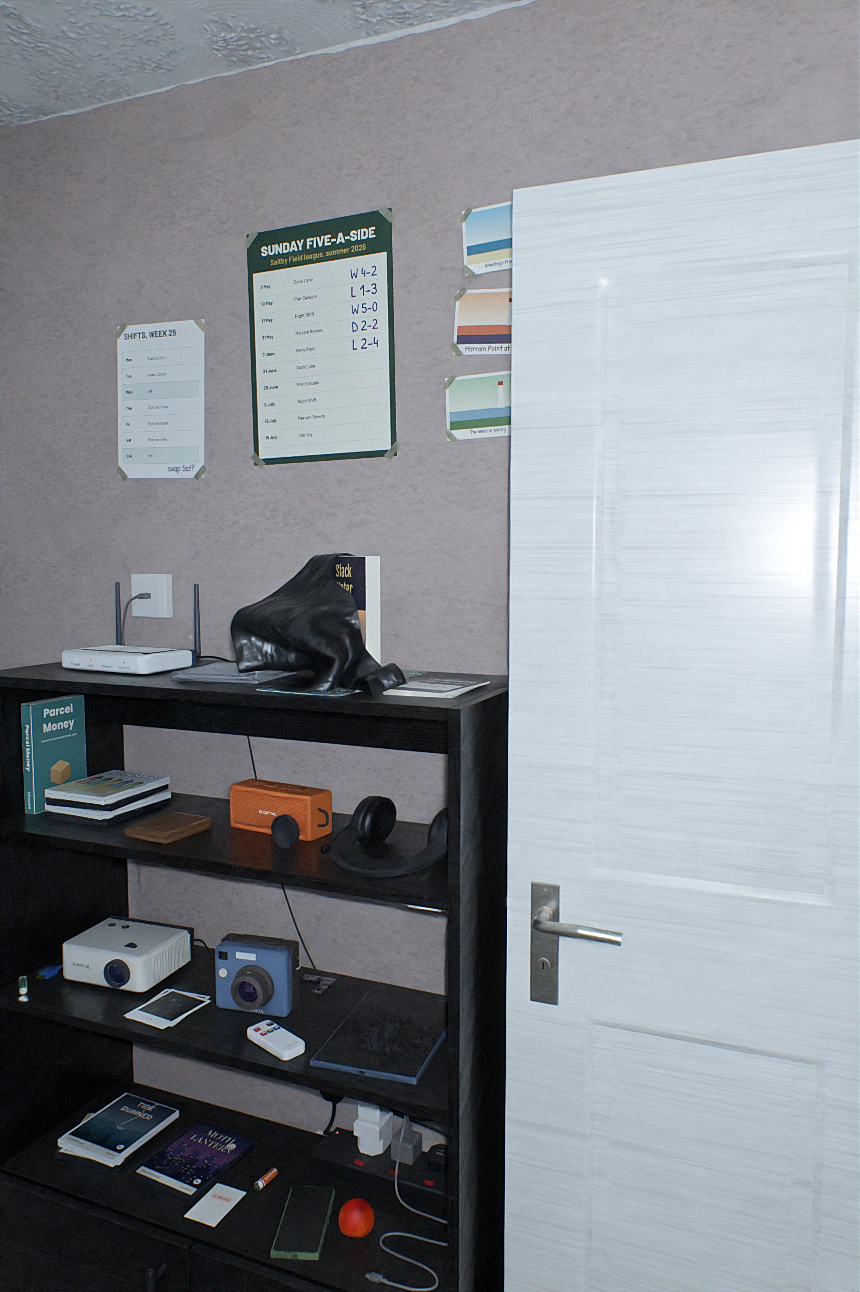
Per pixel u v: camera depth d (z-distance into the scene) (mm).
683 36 1429
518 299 1285
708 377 1206
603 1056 1339
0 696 1664
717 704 1236
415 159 1616
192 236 1810
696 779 1254
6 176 1982
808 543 1179
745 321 1184
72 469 1976
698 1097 1289
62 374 1965
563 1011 1348
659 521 1243
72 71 1742
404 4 1531
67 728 1772
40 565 2034
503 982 1461
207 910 1930
